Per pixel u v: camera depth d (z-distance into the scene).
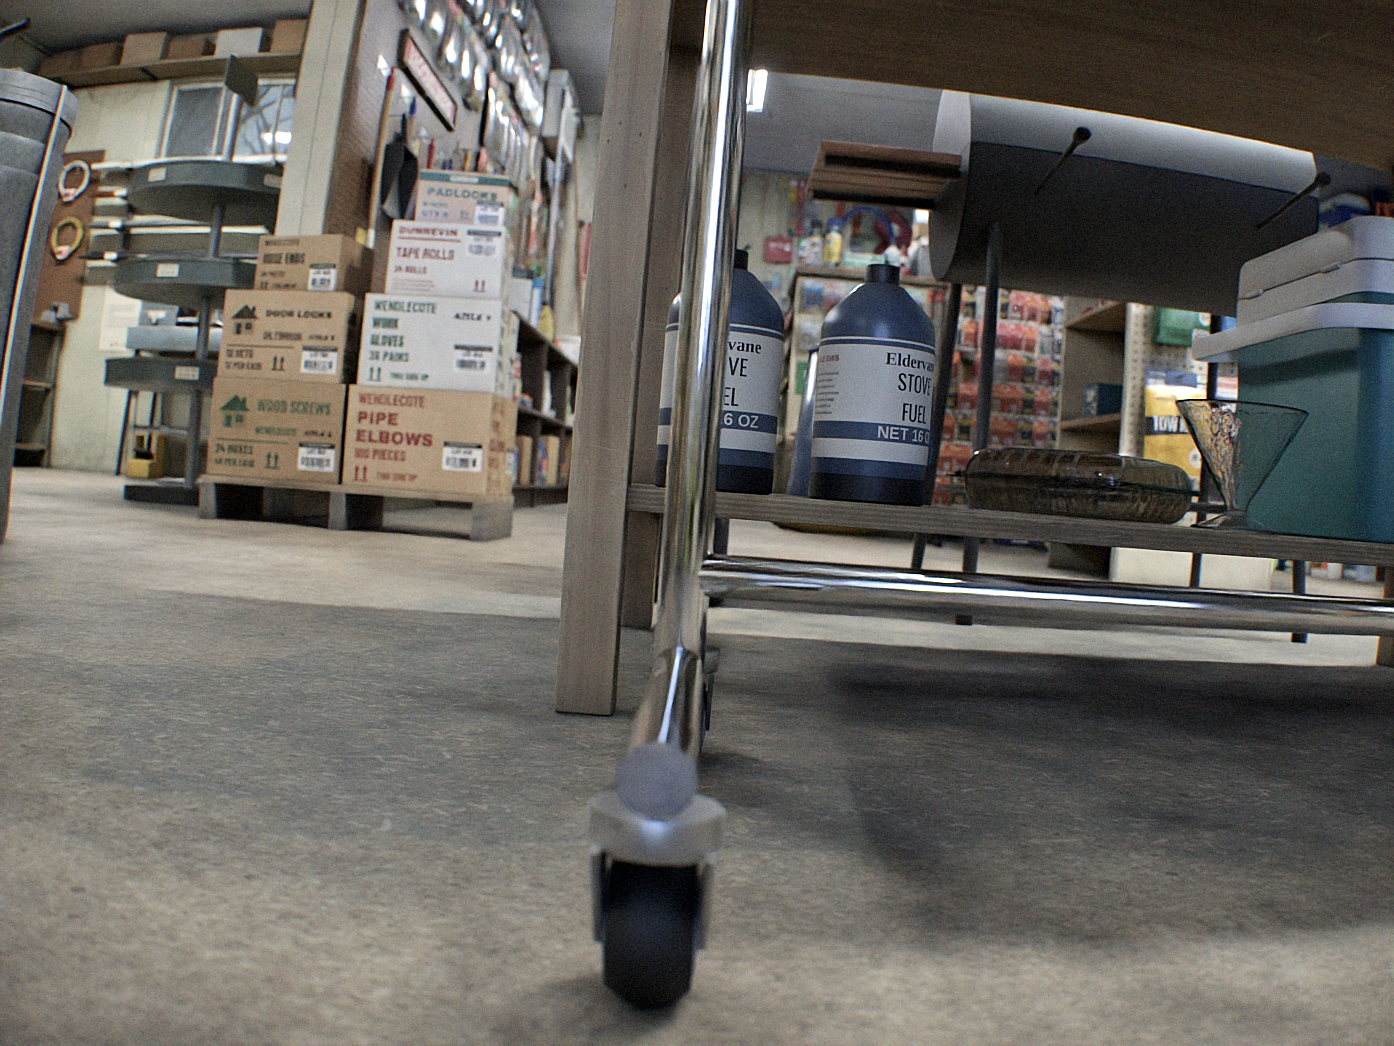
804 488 1.387
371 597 1.591
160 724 0.728
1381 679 1.420
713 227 0.576
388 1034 0.353
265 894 0.461
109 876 0.442
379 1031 0.354
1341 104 1.378
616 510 0.930
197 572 1.679
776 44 1.475
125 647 0.989
